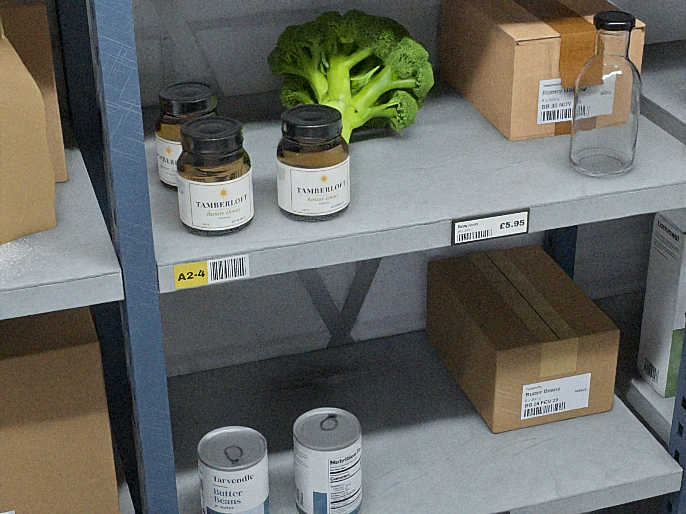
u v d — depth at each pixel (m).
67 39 1.382
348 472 1.367
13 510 1.328
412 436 1.541
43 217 1.195
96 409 1.304
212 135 1.155
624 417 1.570
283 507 1.426
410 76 1.342
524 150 1.357
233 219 1.181
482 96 1.438
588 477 1.467
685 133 1.420
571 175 1.299
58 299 1.128
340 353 1.708
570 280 1.633
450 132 1.403
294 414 1.585
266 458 1.347
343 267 1.683
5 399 1.265
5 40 1.107
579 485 1.454
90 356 1.273
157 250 1.165
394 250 1.216
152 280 1.148
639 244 1.821
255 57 1.510
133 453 1.656
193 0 1.455
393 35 1.325
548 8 1.416
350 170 1.317
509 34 1.336
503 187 1.275
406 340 1.735
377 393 1.623
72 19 1.374
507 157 1.341
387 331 1.752
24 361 1.252
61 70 1.444
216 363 1.689
